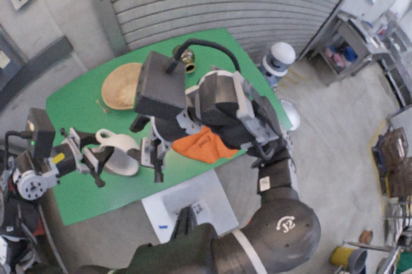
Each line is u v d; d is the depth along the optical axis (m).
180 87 0.161
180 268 0.120
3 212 0.069
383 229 1.301
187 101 0.227
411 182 0.876
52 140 0.151
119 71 0.669
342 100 1.826
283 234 0.155
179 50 0.136
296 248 0.136
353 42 1.164
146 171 0.620
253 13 0.922
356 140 1.664
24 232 0.098
